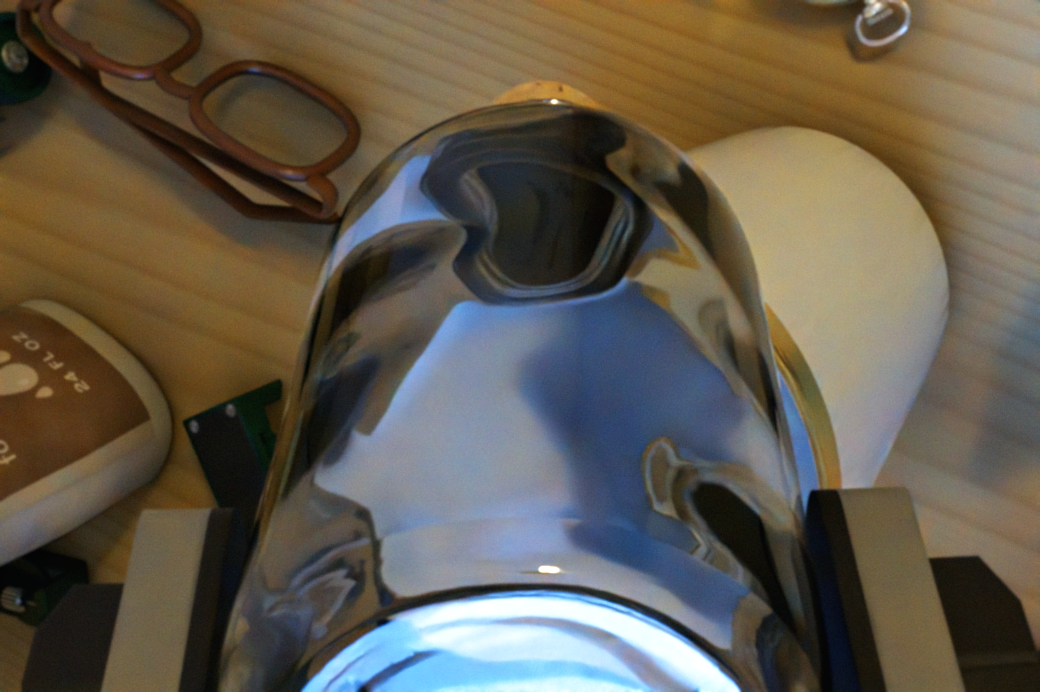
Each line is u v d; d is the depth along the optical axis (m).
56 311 0.682
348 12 0.588
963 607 0.129
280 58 0.607
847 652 0.122
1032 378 0.521
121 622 0.124
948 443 0.540
